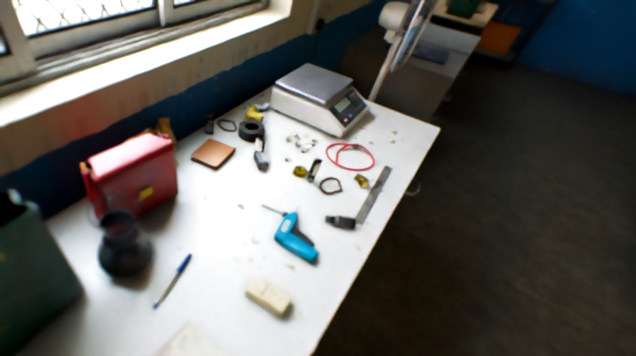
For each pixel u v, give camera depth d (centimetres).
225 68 107.5
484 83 349.9
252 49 114.7
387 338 142.4
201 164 94.9
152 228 77.0
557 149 266.4
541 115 307.5
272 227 80.4
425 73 175.4
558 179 236.9
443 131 271.4
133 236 61.5
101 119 77.9
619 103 342.6
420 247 180.5
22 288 50.1
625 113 326.4
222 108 118.6
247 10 117.7
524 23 378.0
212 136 105.5
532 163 248.8
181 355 56.7
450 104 307.7
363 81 197.6
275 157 100.4
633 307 164.4
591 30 350.1
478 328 149.3
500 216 203.8
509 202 214.1
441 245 182.8
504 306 158.6
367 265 168.9
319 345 137.7
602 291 169.8
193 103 103.3
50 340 57.6
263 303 64.6
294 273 71.5
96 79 75.6
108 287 65.5
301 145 104.6
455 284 165.2
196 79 98.5
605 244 194.2
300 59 151.1
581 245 192.0
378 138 113.0
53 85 72.1
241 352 58.9
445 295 160.1
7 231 44.6
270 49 124.6
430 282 164.8
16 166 66.8
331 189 92.1
